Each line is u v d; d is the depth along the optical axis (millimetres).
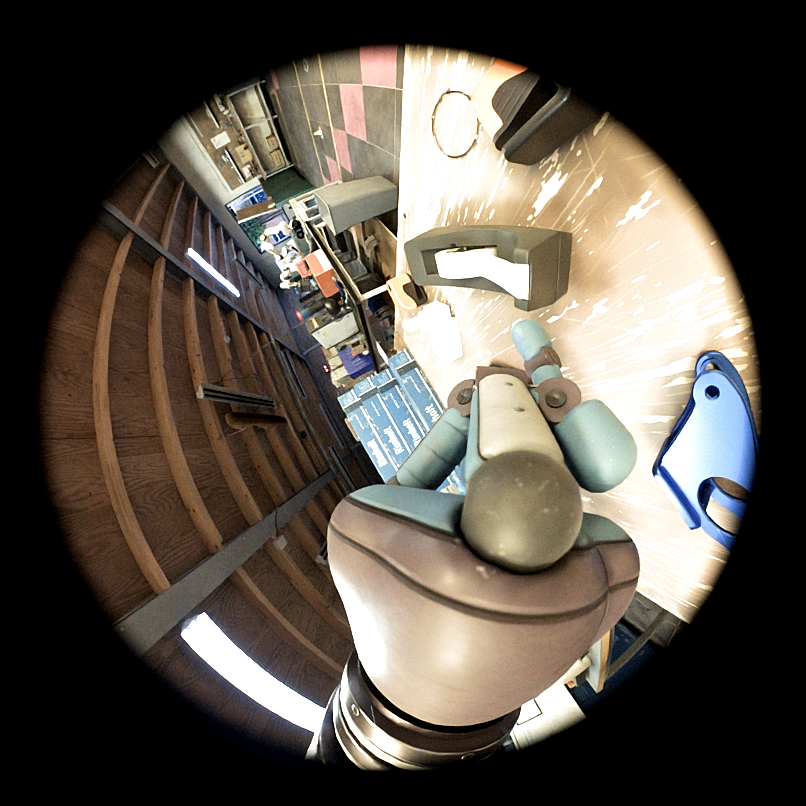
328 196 997
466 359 325
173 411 1315
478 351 277
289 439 3464
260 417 1857
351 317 1672
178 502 997
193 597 568
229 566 974
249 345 3564
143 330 1083
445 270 141
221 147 1388
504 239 98
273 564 1564
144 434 917
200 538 1015
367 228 1654
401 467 82
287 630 983
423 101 58
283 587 1453
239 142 1531
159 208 1116
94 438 467
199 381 1720
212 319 2391
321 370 6873
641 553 93
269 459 2636
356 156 1075
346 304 1369
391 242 1446
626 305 70
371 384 722
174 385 1417
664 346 56
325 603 1589
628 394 93
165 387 1160
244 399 2355
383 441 708
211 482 1452
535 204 81
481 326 237
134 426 838
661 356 60
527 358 98
